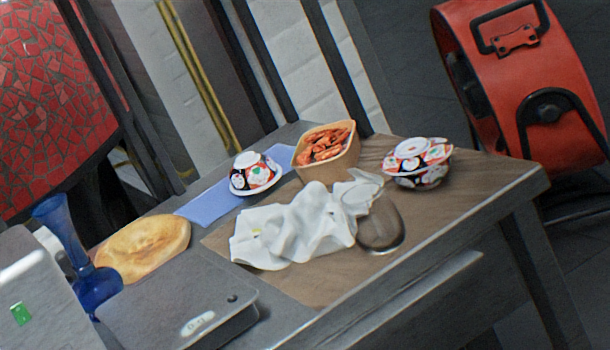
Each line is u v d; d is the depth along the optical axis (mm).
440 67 4051
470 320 1316
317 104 1971
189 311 1316
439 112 3636
